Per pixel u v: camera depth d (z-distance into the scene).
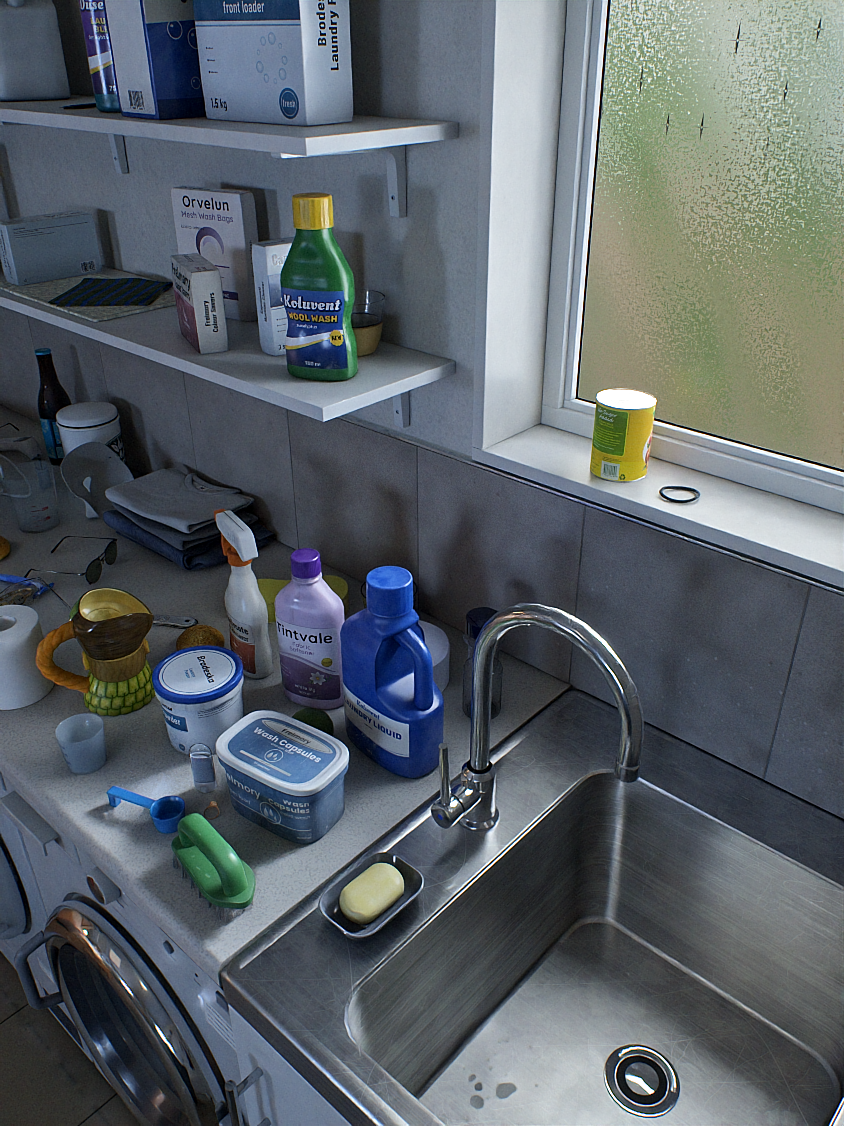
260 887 1.046
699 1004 1.208
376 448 1.459
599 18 1.110
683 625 1.184
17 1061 1.806
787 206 1.061
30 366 2.194
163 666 1.236
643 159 1.156
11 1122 1.705
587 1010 1.202
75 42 1.607
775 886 1.107
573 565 1.272
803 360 1.115
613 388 1.312
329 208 1.122
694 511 1.135
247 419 1.669
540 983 1.236
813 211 1.044
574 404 1.349
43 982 1.800
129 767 1.218
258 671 1.372
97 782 1.194
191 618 1.514
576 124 1.169
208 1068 1.212
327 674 1.285
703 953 1.223
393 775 1.203
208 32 1.123
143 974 1.227
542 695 1.346
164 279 1.697
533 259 1.241
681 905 1.221
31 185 1.893
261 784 1.072
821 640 1.059
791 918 1.107
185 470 1.887
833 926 1.070
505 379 1.286
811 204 1.043
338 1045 0.885
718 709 1.197
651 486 1.198
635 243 1.206
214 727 1.214
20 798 1.358
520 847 1.121
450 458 1.356
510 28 1.062
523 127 1.136
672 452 1.254
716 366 1.194
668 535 1.147
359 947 0.979
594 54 1.131
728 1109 1.091
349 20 1.088
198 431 1.796
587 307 1.291
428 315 1.292
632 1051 1.152
